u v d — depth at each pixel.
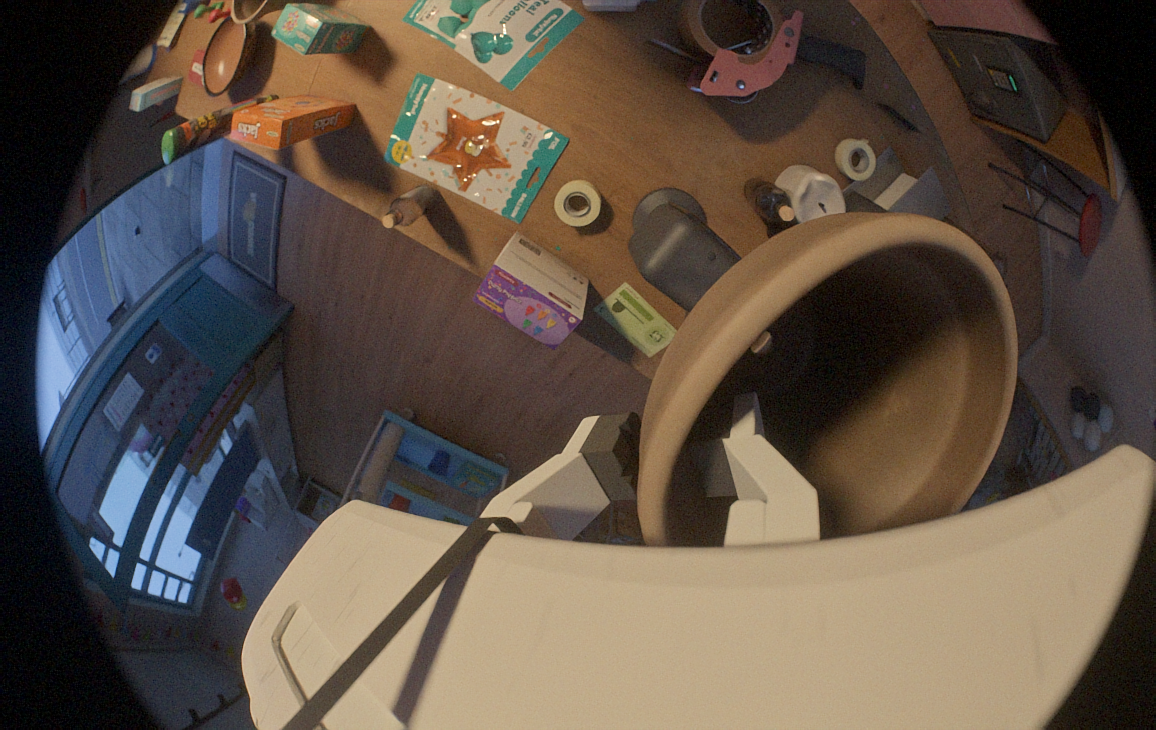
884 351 0.103
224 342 1.154
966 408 0.070
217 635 1.502
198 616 1.361
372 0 0.190
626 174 0.383
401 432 2.032
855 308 0.108
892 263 0.066
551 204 0.414
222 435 1.751
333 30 0.172
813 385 0.143
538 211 0.420
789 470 0.052
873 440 0.107
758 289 0.051
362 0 0.185
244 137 0.189
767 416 0.149
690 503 0.094
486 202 0.409
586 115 0.334
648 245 0.306
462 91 0.306
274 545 2.832
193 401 0.904
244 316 1.304
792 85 0.278
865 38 0.201
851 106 0.276
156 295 0.863
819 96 0.279
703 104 0.315
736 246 0.437
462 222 0.430
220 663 1.283
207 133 0.157
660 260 0.292
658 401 0.067
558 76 0.301
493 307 0.406
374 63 0.260
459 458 2.230
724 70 0.242
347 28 0.187
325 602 0.051
